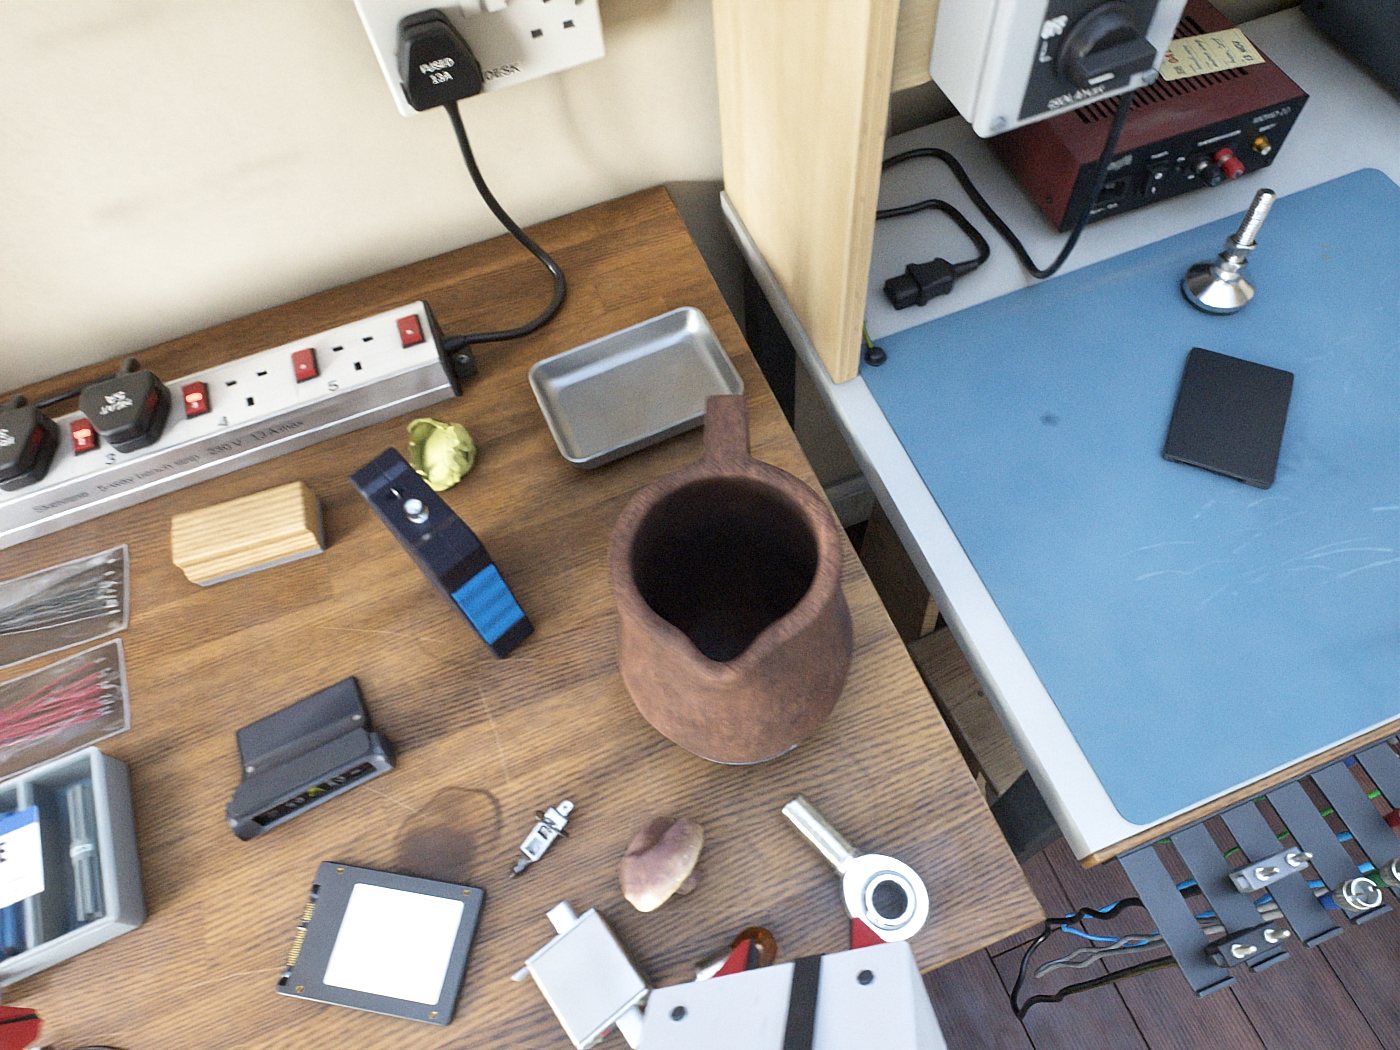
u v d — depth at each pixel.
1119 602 0.572
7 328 0.675
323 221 0.697
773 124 0.598
